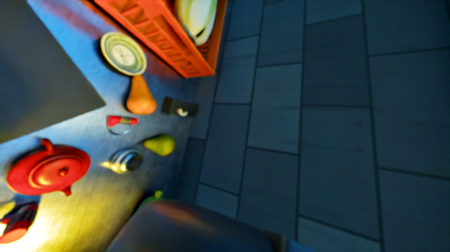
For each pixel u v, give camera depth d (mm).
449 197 281
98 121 266
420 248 279
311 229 353
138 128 350
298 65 481
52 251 222
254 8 637
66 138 226
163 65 411
